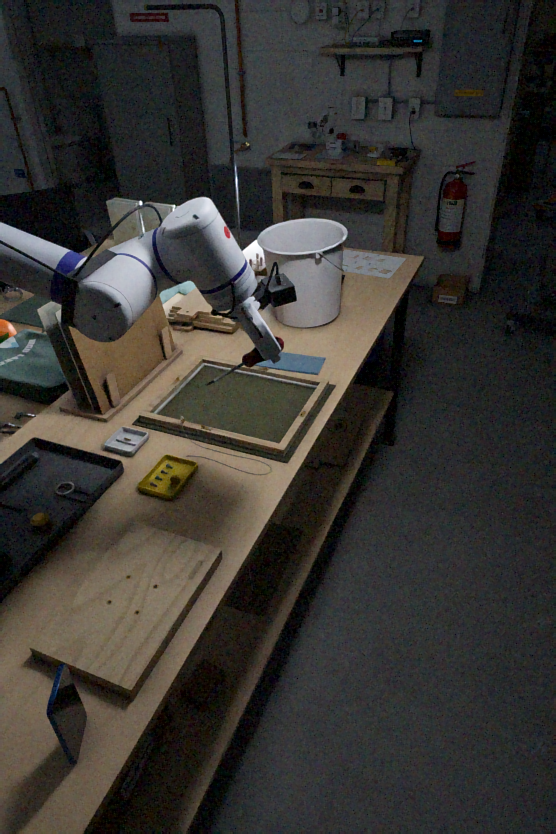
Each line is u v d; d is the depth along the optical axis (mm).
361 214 4166
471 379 3276
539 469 2669
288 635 2036
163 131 4036
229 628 1722
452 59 3355
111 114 4120
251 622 1736
